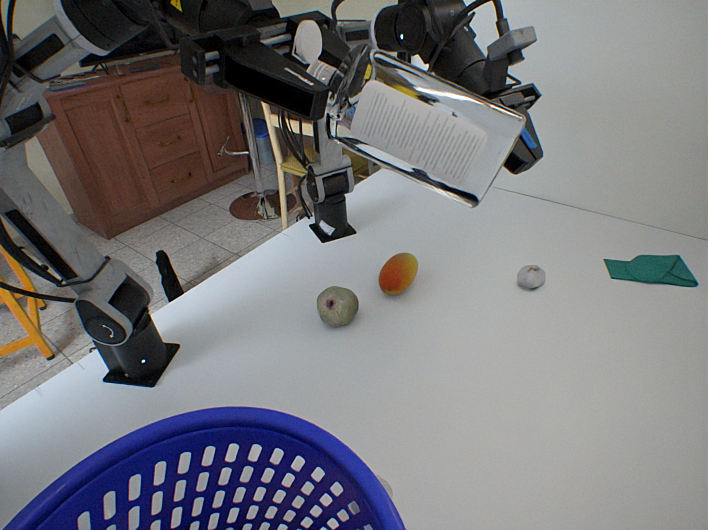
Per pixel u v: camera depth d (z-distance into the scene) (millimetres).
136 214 2519
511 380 644
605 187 998
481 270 868
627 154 936
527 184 1109
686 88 819
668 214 947
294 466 546
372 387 642
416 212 1071
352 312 719
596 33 860
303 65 358
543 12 896
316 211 992
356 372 667
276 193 2797
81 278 555
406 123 298
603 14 838
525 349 692
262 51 309
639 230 968
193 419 308
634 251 902
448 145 296
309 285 848
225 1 322
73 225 555
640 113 884
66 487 272
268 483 353
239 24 322
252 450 566
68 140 2100
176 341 735
